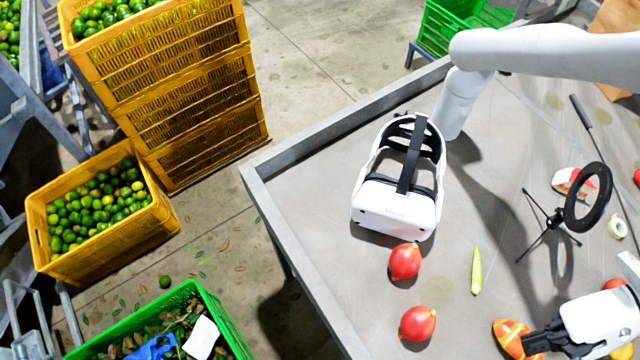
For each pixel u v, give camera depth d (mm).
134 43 976
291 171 874
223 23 1120
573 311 415
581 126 935
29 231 1232
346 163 882
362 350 591
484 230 775
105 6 1113
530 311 670
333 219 803
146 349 1051
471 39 626
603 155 857
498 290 700
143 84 1108
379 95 908
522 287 699
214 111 1416
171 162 1483
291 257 687
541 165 864
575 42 395
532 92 1009
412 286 716
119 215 1340
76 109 1750
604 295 399
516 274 715
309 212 814
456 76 756
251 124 1623
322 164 883
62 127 1275
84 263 1293
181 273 1456
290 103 1947
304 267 676
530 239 756
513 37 520
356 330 674
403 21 2353
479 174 855
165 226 1448
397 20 2359
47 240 1344
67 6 1051
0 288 970
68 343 1280
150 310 1109
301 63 2124
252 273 1452
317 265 748
